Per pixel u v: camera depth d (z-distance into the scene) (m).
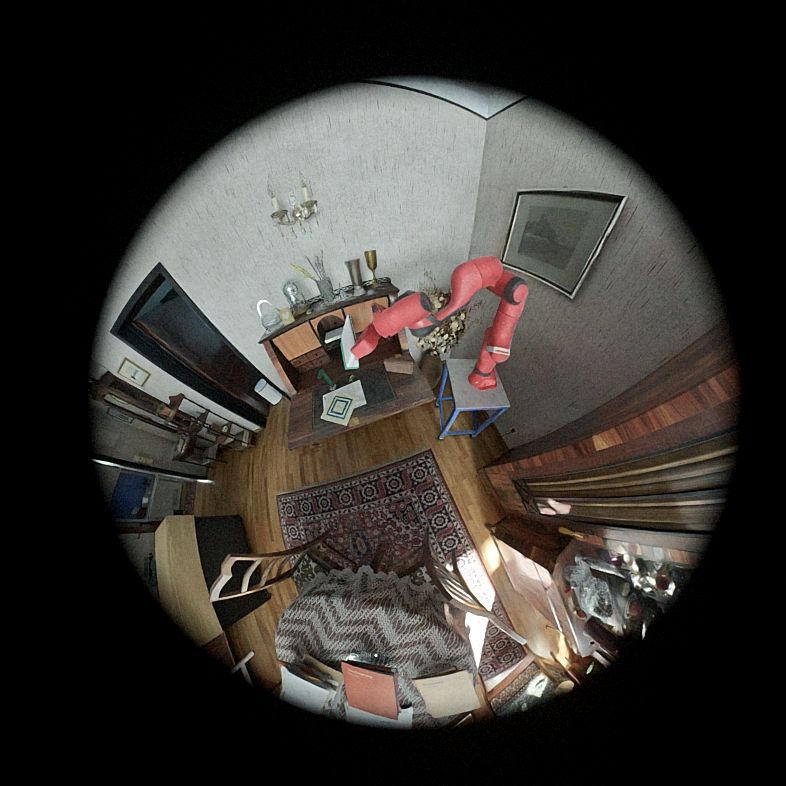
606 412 0.314
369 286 0.863
